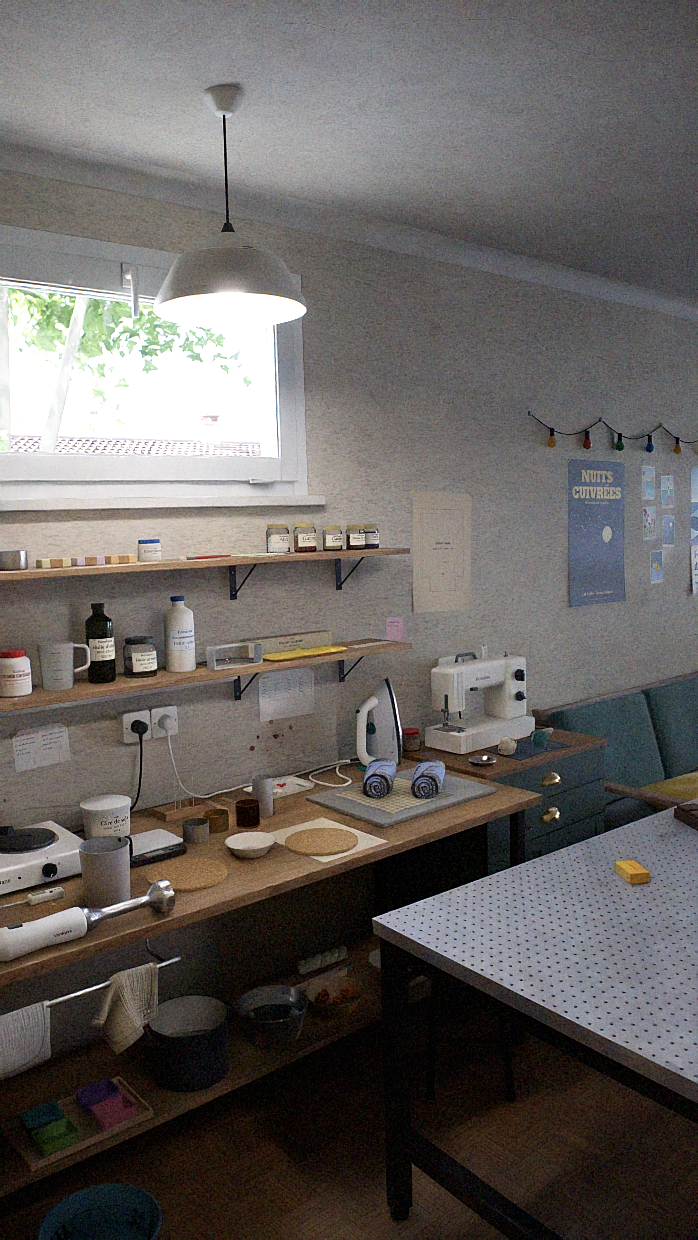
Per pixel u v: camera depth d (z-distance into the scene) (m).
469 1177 1.812
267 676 2.820
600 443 3.845
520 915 1.926
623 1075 1.447
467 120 2.180
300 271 2.806
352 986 2.620
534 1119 2.318
